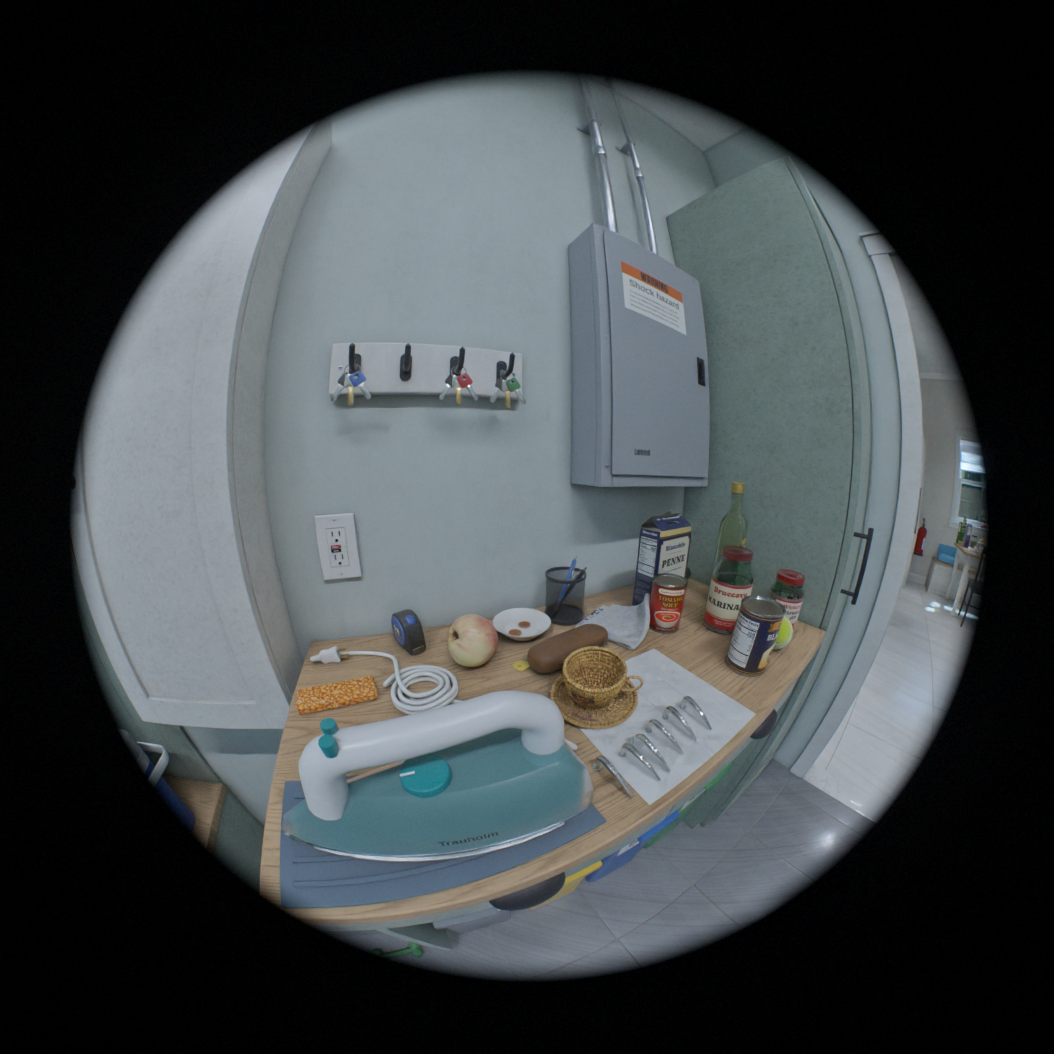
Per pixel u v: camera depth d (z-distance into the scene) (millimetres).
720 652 441
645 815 191
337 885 98
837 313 319
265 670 316
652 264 493
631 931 317
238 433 282
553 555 647
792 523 517
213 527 262
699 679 382
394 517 493
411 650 453
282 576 420
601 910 407
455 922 219
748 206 374
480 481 548
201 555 262
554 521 632
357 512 464
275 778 182
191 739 323
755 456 587
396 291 407
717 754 245
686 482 647
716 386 651
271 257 246
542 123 376
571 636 464
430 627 552
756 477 592
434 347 445
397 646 479
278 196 180
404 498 495
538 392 562
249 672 303
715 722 292
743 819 610
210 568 265
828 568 440
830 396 393
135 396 166
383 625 516
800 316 398
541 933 344
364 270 371
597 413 522
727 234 467
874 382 504
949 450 1425
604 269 455
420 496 507
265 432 368
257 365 308
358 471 453
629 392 523
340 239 330
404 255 392
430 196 367
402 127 265
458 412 506
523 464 578
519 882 134
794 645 416
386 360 417
